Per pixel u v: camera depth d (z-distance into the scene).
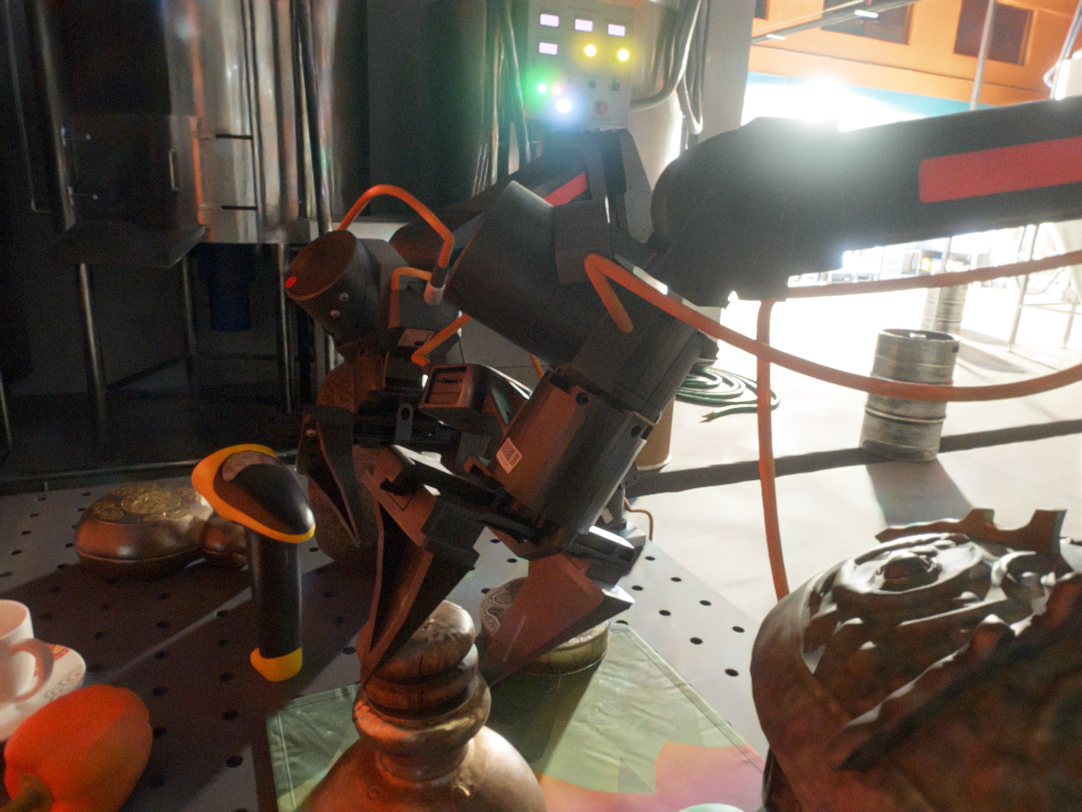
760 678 0.199
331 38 2.721
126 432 3.434
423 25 3.441
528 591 0.377
